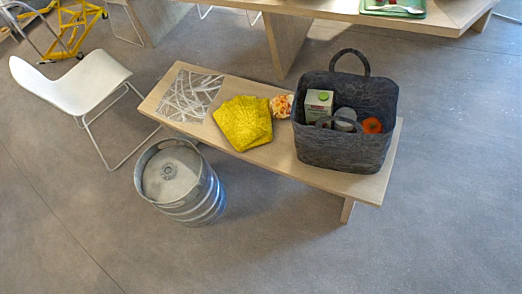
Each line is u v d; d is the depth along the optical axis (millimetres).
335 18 1010
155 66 2318
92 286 1136
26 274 1256
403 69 1496
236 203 1298
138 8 2291
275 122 1094
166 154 1252
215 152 1567
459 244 840
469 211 893
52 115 2268
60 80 1784
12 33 3890
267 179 1343
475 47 1381
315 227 1076
